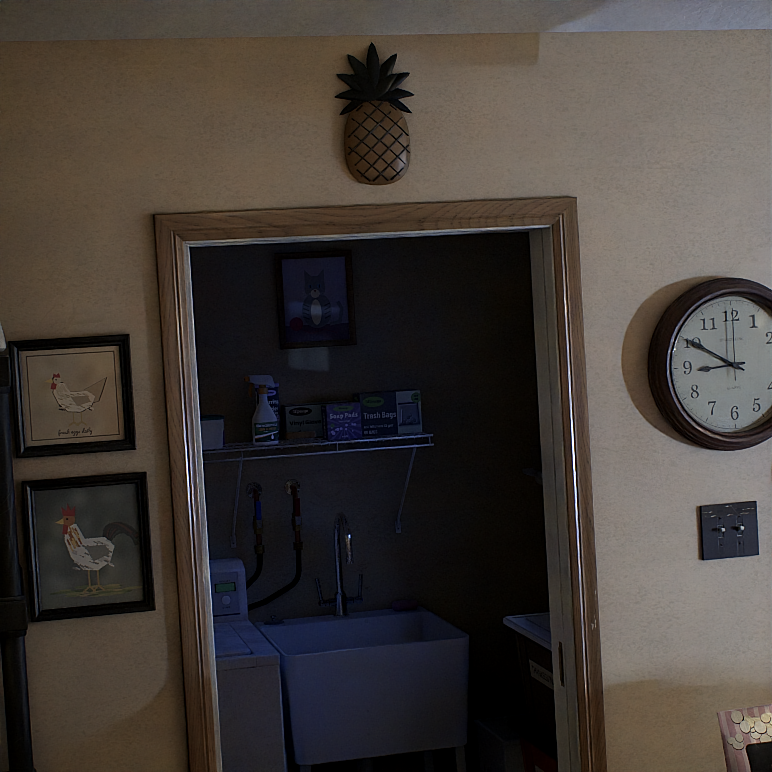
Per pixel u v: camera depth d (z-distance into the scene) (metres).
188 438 3.330
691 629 3.618
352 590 5.488
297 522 5.356
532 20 3.442
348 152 3.391
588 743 3.555
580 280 3.517
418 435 5.211
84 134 3.277
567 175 3.521
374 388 5.487
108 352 3.288
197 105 3.329
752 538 3.639
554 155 3.512
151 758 3.343
